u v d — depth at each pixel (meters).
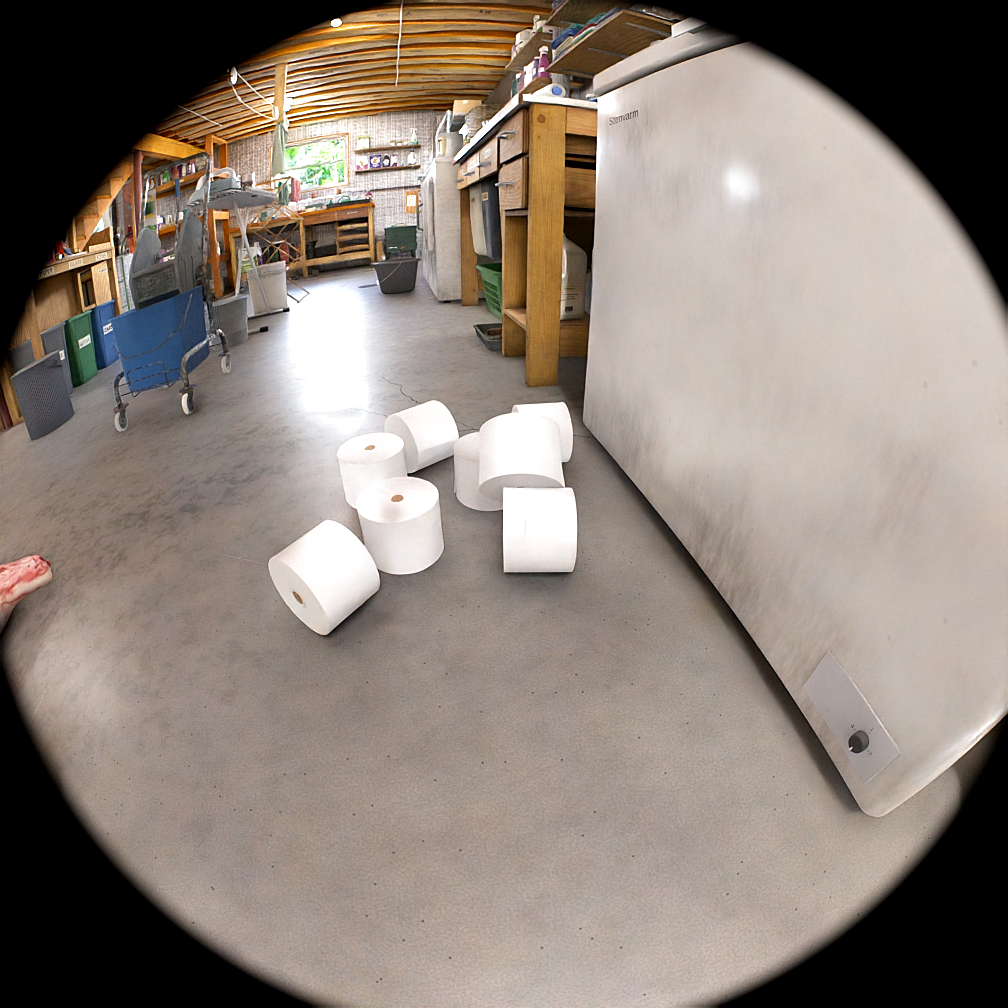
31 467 1.066
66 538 0.741
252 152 4.067
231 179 1.510
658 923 0.301
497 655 0.587
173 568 0.691
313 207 4.612
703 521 0.638
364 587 0.596
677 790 0.426
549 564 0.658
